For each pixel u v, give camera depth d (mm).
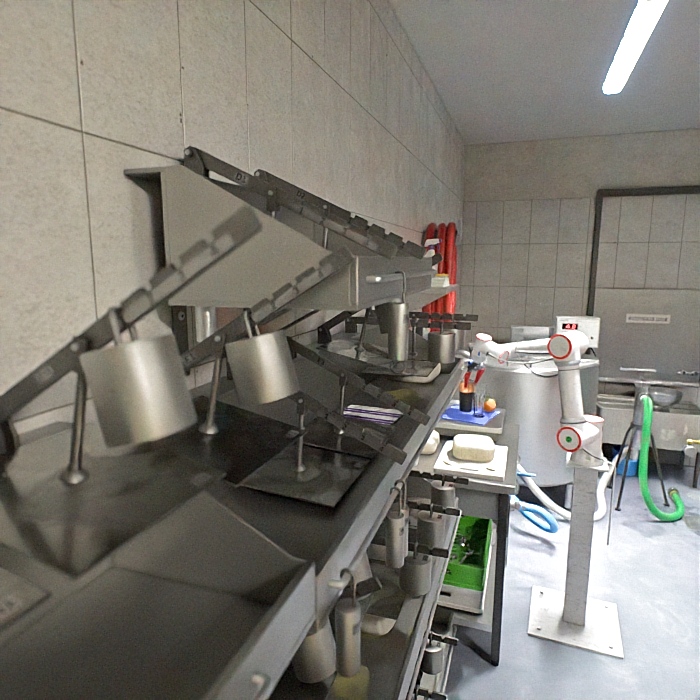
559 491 4190
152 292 508
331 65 1662
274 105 1320
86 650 594
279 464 1131
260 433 863
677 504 3869
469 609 2417
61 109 732
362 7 1915
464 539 2788
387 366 1451
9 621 389
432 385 1957
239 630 626
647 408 3619
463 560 2620
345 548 762
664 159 4409
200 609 664
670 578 3029
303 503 1013
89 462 623
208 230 811
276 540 880
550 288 4862
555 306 4872
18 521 497
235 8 1129
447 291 2618
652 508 3644
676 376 4595
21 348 694
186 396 533
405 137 2653
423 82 2988
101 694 533
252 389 745
